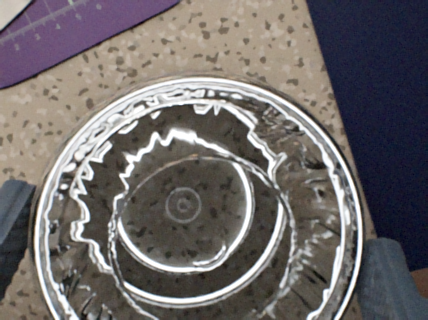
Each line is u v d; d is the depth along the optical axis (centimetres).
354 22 36.9
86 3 35.5
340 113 37.2
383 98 37.4
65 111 36.1
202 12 36.4
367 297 27.6
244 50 36.7
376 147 37.5
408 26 37.2
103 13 35.6
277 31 36.8
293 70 37.1
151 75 36.4
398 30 37.2
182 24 36.3
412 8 37.1
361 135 37.4
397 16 37.1
